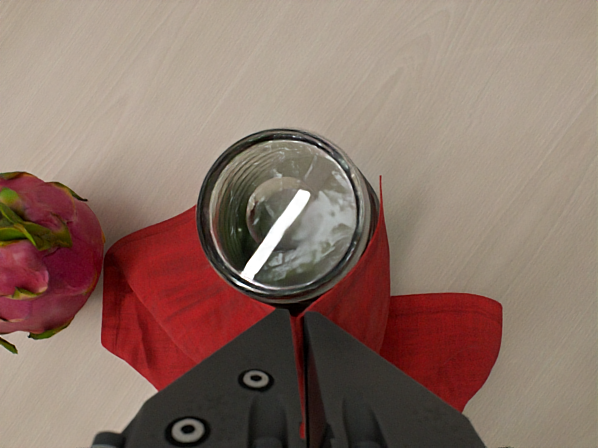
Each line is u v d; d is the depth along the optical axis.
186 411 0.088
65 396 0.259
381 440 0.089
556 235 0.237
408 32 0.253
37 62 0.275
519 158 0.242
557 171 0.240
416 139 0.248
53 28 0.275
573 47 0.243
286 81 0.258
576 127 0.240
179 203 0.260
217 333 0.184
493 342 0.220
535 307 0.236
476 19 0.249
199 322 0.195
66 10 0.275
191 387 0.095
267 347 0.115
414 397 0.102
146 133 0.264
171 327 0.204
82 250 0.195
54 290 0.188
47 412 0.259
